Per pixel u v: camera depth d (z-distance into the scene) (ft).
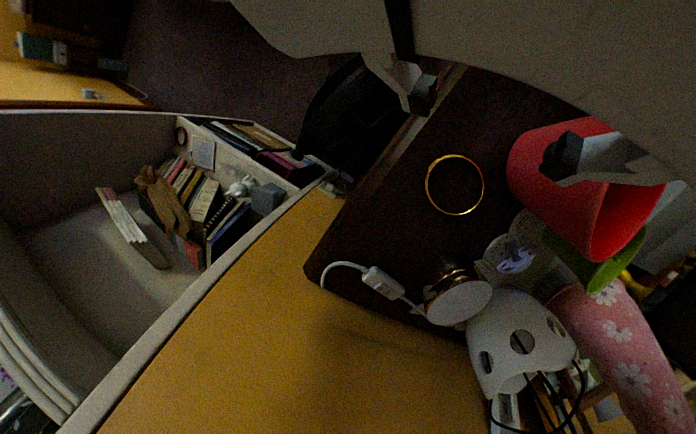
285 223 0.991
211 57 1.840
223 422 0.201
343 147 2.660
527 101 0.273
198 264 1.022
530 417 0.582
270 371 0.375
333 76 1.053
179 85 2.055
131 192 0.947
